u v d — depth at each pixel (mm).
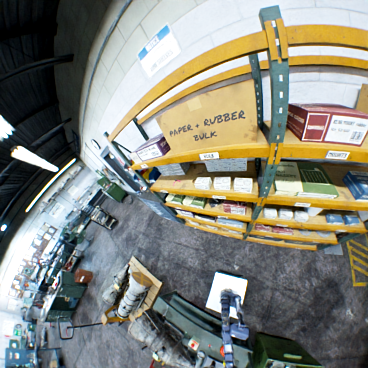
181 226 2112
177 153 606
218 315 777
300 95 267
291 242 871
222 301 533
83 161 4195
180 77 234
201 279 1235
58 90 704
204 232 1810
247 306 733
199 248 1626
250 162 787
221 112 324
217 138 425
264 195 502
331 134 146
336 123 113
